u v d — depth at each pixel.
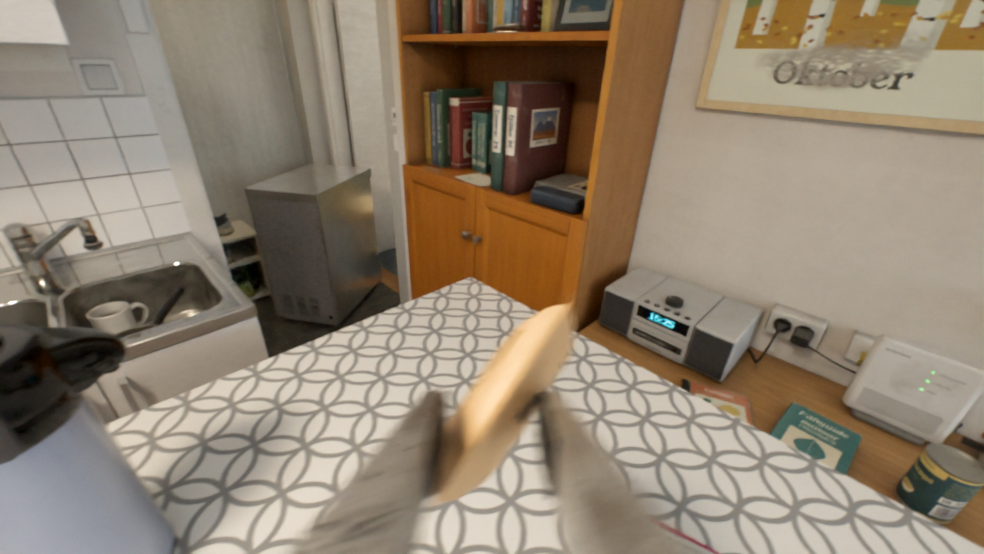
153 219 1.245
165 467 0.590
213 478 0.577
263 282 2.727
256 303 2.632
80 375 0.376
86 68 1.039
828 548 0.520
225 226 2.438
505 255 1.274
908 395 0.829
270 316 2.507
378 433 0.656
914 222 0.826
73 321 0.964
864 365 0.869
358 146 2.895
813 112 0.866
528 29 1.077
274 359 0.806
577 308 1.161
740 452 0.647
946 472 0.656
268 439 0.639
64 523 0.367
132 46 1.084
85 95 1.061
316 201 2.024
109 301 1.071
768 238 1.017
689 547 0.512
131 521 0.425
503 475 0.597
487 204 1.250
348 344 0.855
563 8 0.949
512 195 1.215
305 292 2.311
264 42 2.466
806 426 0.840
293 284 2.300
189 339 0.894
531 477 0.595
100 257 1.160
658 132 1.125
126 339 0.838
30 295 0.973
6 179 1.012
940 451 0.692
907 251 0.846
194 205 1.306
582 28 0.915
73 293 1.006
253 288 2.724
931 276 0.833
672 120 1.090
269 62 2.520
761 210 1.009
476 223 1.314
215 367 0.954
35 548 0.356
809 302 0.998
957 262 0.801
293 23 2.439
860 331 0.944
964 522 0.695
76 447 0.370
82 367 0.378
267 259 2.253
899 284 0.871
